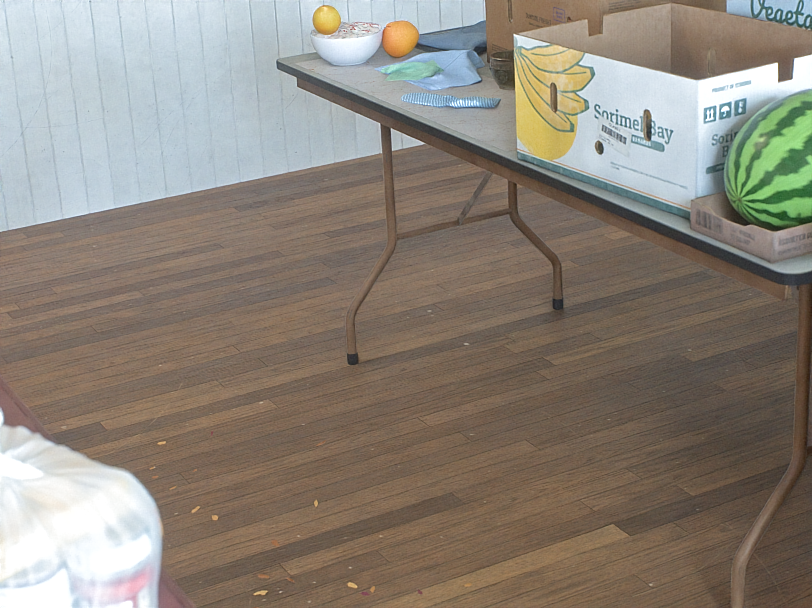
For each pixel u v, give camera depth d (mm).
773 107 2535
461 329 4212
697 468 3439
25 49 5019
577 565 3101
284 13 5406
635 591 3006
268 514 3351
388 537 3238
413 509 3339
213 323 4341
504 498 3361
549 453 3538
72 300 4556
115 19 5130
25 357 4192
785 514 3239
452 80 3582
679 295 4351
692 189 2639
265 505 3388
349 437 3663
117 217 5228
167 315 4413
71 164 5203
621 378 3880
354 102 3654
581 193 2851
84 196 5257
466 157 3261
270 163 5548
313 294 4501
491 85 3559
